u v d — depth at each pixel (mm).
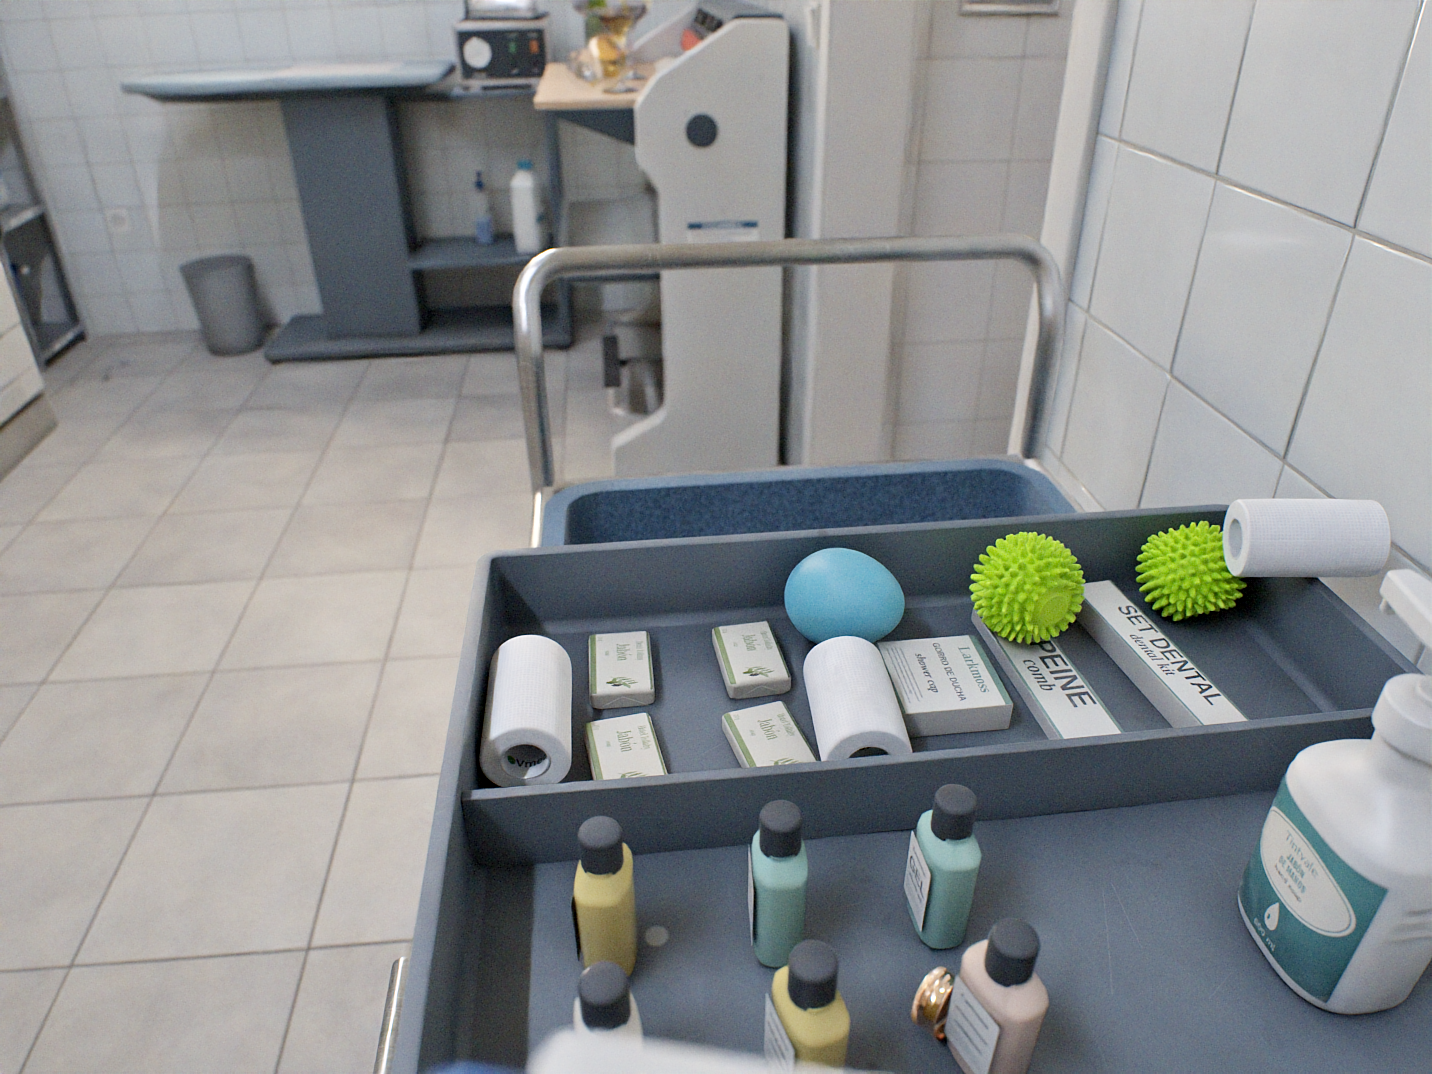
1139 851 458
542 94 2194
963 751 452
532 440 824
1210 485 732
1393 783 350
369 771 1681
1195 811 478
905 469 873
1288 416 639
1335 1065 366
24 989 1314
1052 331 828
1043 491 837
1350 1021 381
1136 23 783
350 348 3320
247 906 1440
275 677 1899
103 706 1823
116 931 1399
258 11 3138
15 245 3411
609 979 319
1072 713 526
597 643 578
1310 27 588
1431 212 510
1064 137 897
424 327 3484
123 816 1589
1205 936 417
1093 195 878
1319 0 578
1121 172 826
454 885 401
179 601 2120
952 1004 360
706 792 442
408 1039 322
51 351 3325
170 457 2726
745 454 2531
